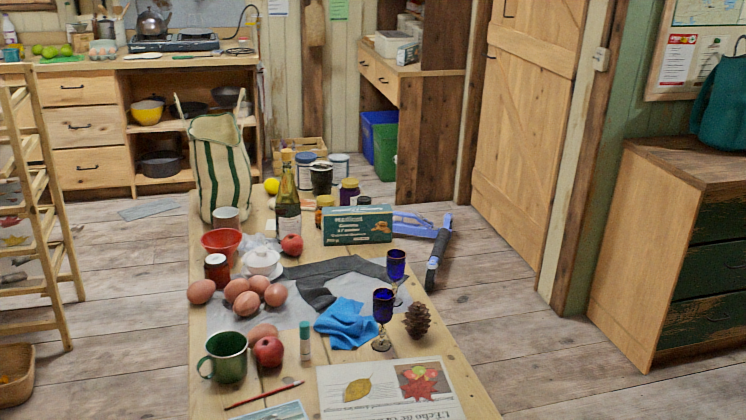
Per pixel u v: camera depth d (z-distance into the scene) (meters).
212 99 4.203
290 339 1.391
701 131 2.375
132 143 3.858
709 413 2.268
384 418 1.178
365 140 4.492
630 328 2.519
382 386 1.259
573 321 2.784
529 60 2.965
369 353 1.355
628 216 2.467
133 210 3.656
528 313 2.831
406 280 1.636
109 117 3.510
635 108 2.387
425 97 3.563
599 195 2.539
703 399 2.336
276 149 4.389
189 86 4.119
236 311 1.423
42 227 2.235
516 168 3.244
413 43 3.672
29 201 2.152
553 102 2.829
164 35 3.640
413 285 1.614
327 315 1.454
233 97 3.985
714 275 2.298
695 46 2.321
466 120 3.617
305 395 1.229
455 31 3.429
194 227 1.868
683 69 2.353
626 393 2.358
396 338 1.407
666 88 2.373
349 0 4.172
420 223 3.635
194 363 1.304
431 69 3.494
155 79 4.035
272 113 4.400
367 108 4.534
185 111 3.959
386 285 1.608
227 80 4.173
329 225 1.757
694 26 2.277
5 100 1.980
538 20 2.884
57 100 3.387
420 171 3.782
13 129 2.028
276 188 2.077
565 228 2.687
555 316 2.815
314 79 4.255
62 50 3.407
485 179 3.589
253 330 1.333
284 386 1.240
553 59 2.758
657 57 2.285
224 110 4.021
